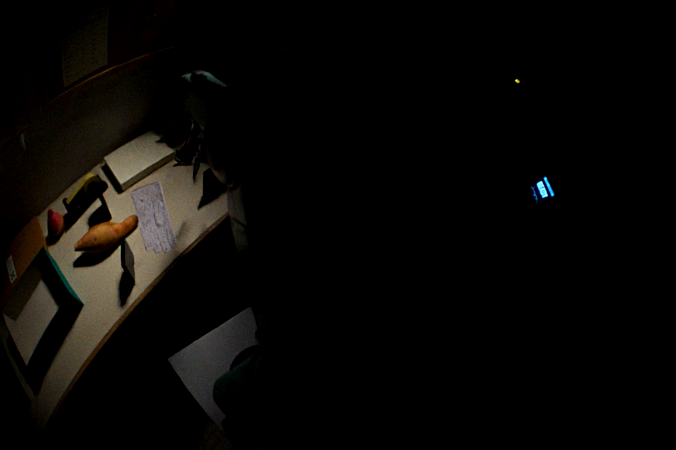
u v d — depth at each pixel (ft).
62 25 0.433
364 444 3.564
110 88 1.404
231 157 0.513
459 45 31.903
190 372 1.545
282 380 0.882
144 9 1.055
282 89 3.769
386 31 4.246
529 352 2.707
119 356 1.448
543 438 1.721
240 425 0.874
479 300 3.675
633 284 7.534
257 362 1.196
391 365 5.084
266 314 0.725
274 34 2.217
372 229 7.103
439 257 7.049
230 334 1.852
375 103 4.820
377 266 6.460
